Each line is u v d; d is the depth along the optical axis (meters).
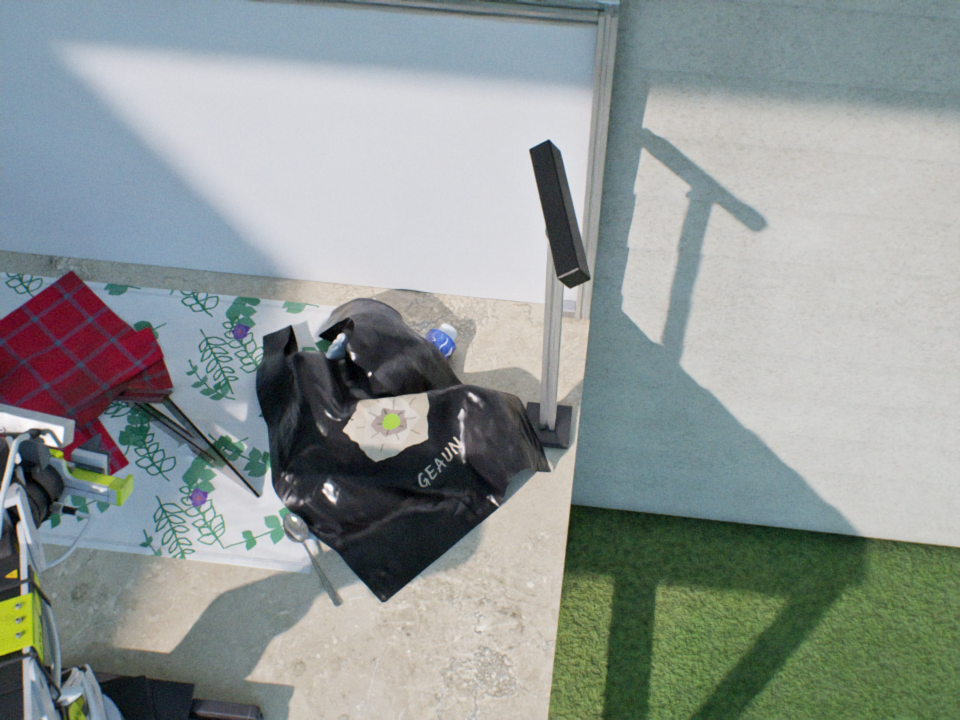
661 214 1.871
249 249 1.987
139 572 1.810
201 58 1.665
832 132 1.691
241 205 1.901
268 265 2.015
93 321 2.003
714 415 2.286
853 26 1.551
